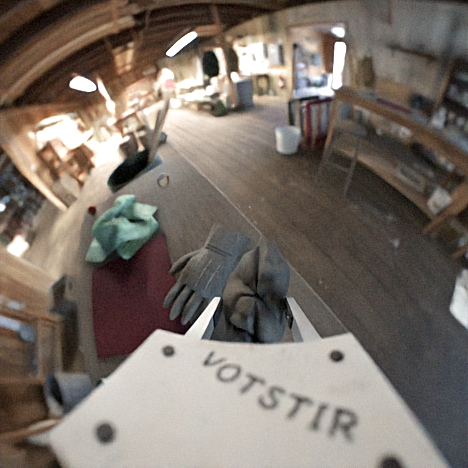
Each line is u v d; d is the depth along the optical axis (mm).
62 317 981
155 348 51
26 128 1381
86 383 459
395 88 907
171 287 317
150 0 808
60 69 1254
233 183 1622
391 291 617
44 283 1154
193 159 2123
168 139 2934
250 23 2358
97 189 2447
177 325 263
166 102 953
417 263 610
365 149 1257
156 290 318
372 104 716
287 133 1784
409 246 717
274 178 1543
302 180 1445
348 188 1253
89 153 3537
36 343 516
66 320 944
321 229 1087
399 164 965
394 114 588
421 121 419
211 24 2356
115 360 218
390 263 730
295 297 255
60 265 1467
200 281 288
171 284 322
